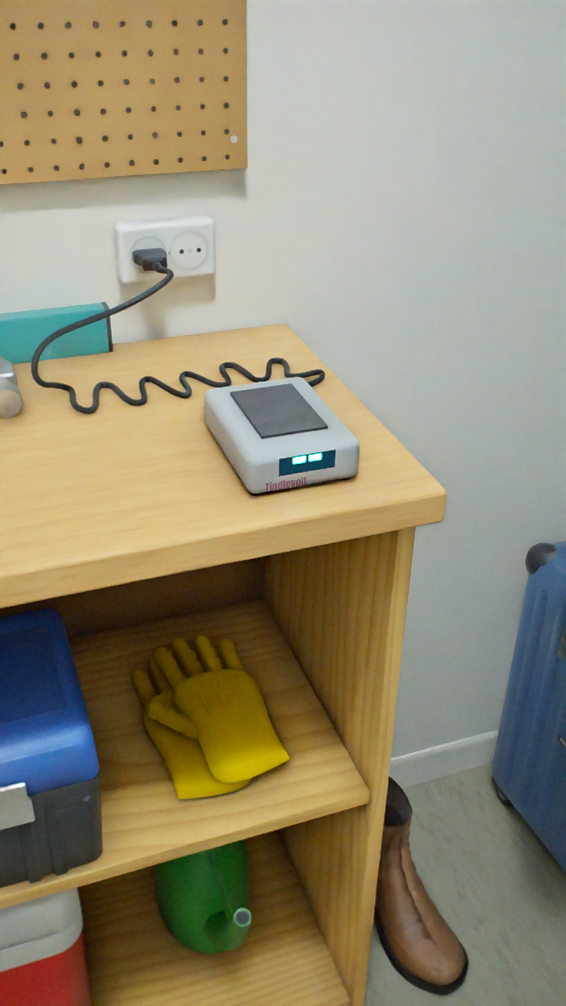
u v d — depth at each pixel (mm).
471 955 1401
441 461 1319
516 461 1367
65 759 854
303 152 1026
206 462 827
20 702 880
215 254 1025
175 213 1013
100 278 1021
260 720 1065
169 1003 1232
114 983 1254
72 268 1005
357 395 1213
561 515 1457
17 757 836
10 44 859
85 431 873
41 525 740
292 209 1055
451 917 1453
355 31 980
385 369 1208
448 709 1607
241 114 961
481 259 1173
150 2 881
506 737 1532
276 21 949
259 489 771
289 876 1395
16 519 747
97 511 758
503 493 1391
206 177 1004
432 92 1042
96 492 783
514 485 1391
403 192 1091
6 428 875
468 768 1702
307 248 1086
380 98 1025
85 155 930
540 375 1300
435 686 1564
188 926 1267
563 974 1378
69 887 937
